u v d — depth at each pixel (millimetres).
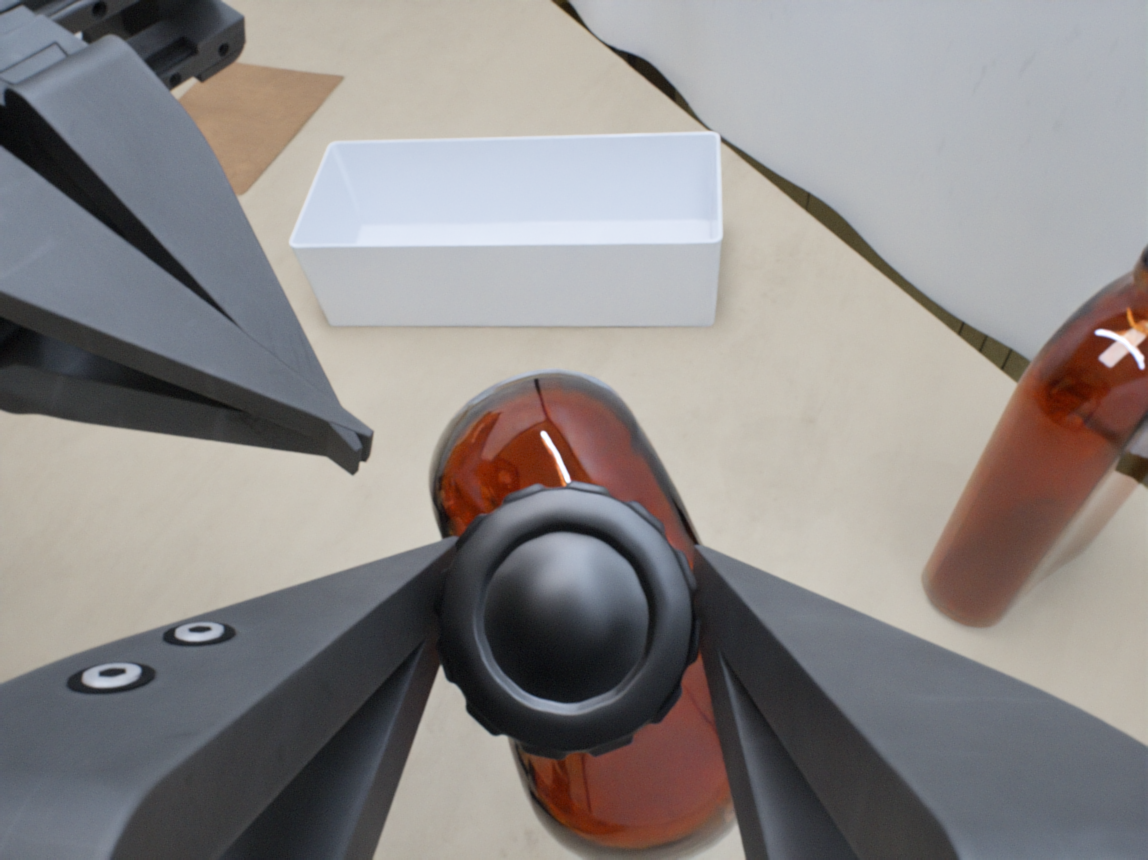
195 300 138
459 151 564
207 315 139
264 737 67
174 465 508
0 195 127
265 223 635
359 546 464
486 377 528
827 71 532
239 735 63
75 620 453
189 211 141
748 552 442
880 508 450
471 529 103
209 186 144
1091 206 418
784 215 591
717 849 362
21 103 134
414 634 104
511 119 686
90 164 135
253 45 789
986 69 424
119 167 137
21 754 55
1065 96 398
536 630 98
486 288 524
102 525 487
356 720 99
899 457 468
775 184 1187
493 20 779
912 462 465
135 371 151
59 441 527
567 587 99
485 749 394
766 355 519
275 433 152
